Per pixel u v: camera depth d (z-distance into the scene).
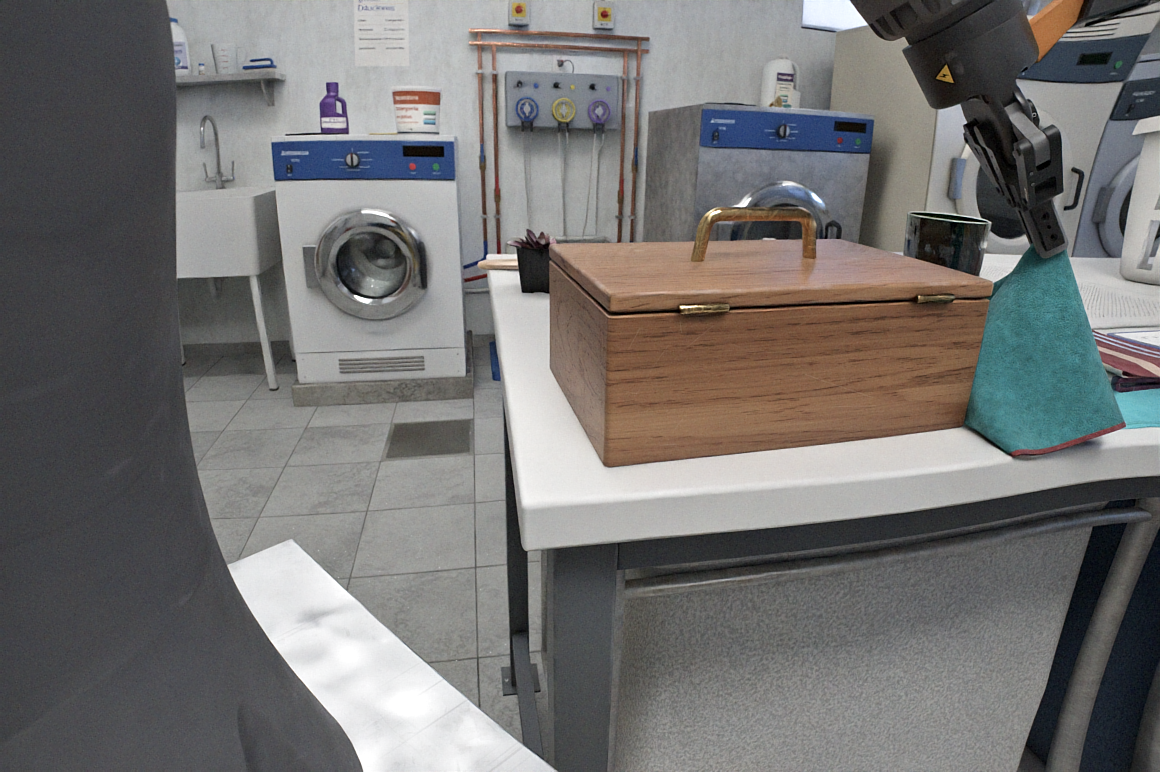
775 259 0.454
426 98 2.509
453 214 2.570
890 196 2.831
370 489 2.078
